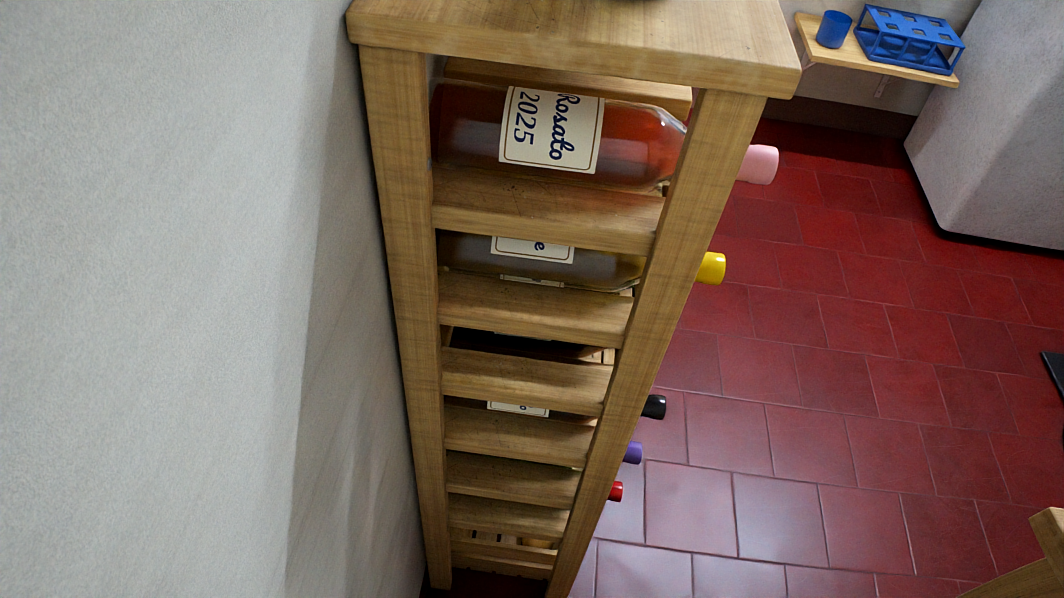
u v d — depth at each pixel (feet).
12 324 0.559
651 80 1.306
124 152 0.691
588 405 2.364
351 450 1.823
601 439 2.465
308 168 1.230
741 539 4.499
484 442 2.704
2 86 0.515
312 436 1.469
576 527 3.125
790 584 4.308
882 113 7.743
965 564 4.439
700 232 1.625
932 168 6.924
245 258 1.024
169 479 0.876
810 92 7.683
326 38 1.227
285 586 1.413
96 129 0.638
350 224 1.530
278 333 1.196
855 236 6.680
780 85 1.278
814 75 7.514
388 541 2.576
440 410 2.467
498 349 3.022
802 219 6.795
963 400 5.397
